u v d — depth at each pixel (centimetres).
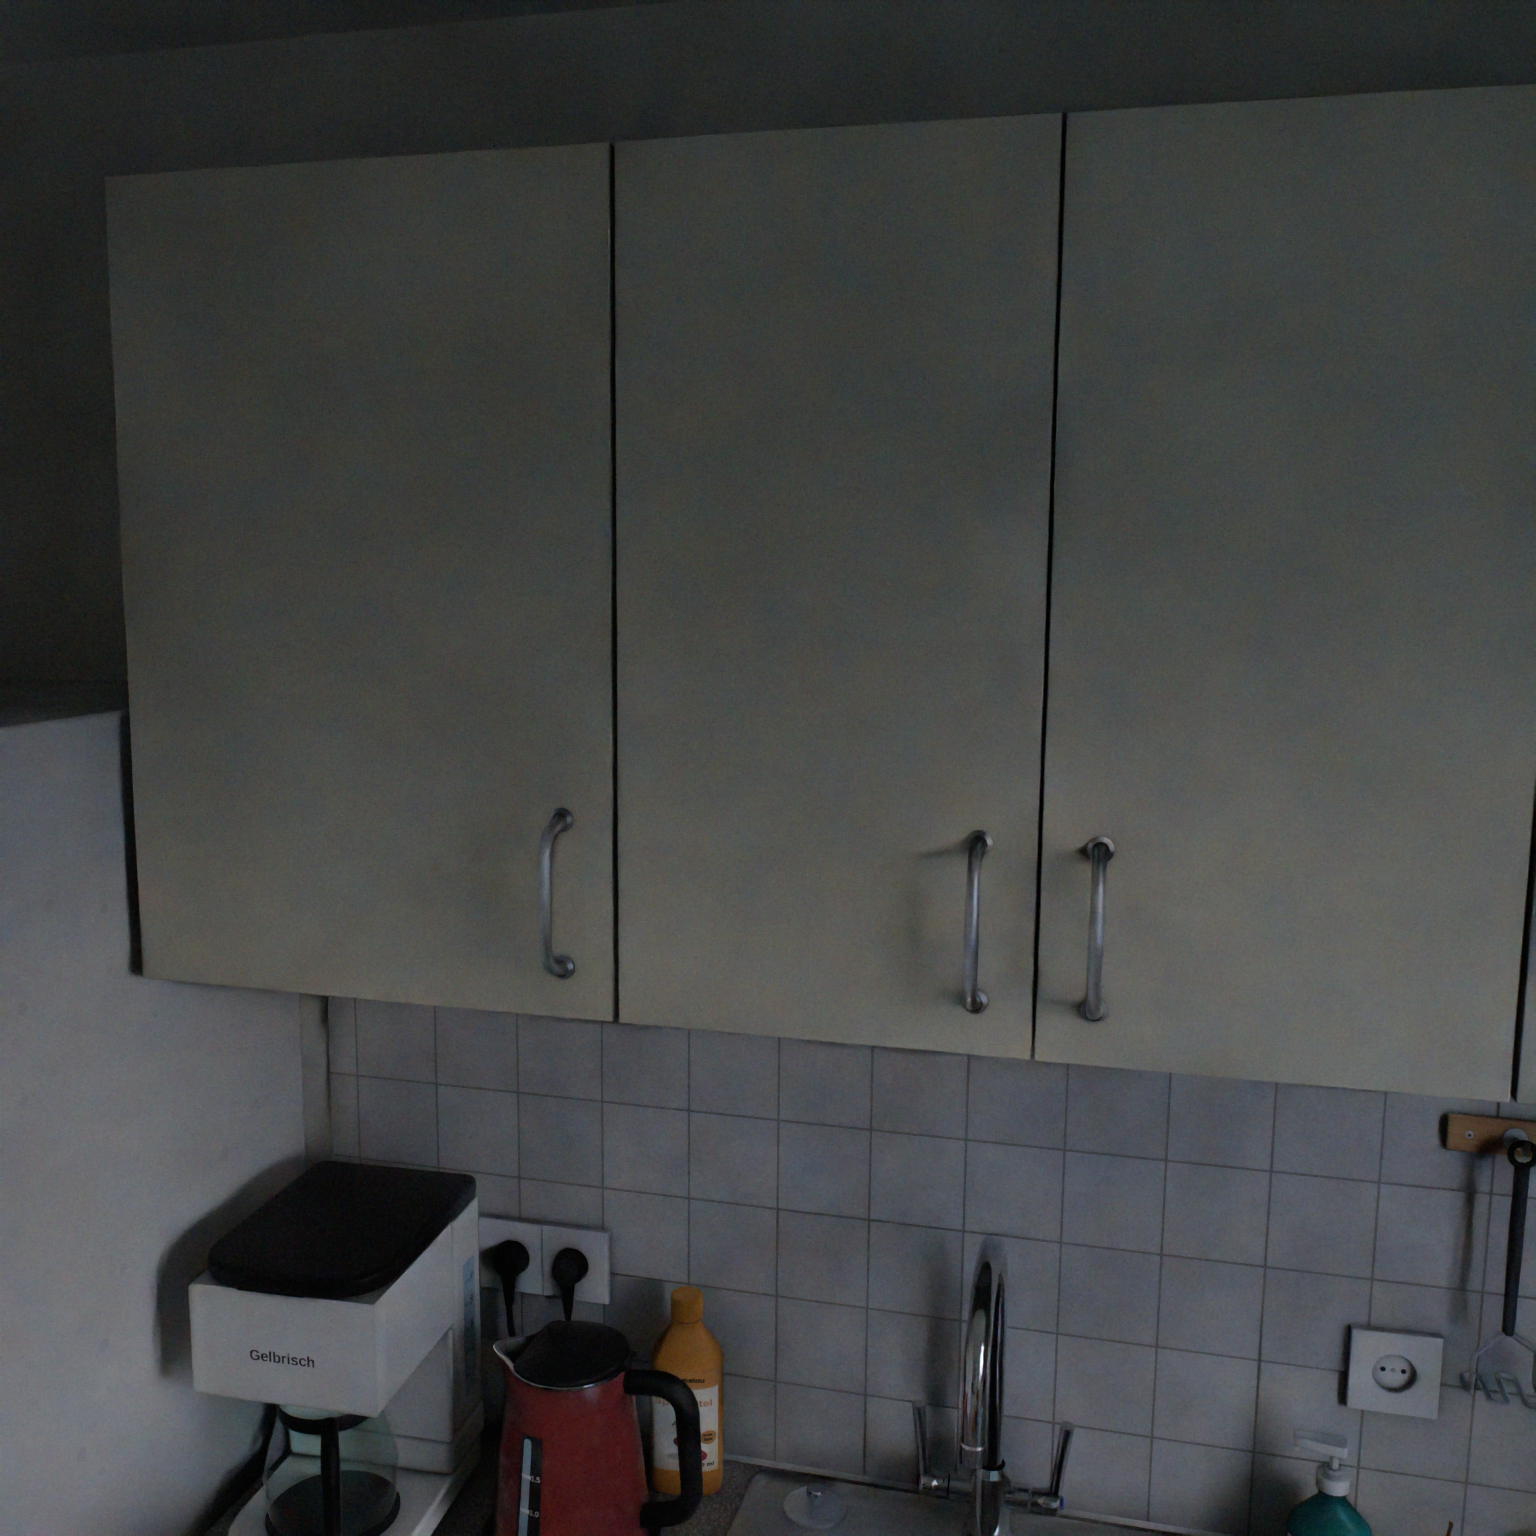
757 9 144.5
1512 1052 108.3
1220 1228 147.7
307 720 129.9
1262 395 106.7
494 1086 166.3
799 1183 158.6
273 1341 138.2
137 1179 141.8
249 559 129.3
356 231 122.7
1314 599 107.7
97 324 167.6
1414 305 103.5
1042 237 109.1
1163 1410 151.7
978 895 112.7
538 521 122.0
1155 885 113.2
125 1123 139.8
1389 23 130.8
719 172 114.5
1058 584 112.1
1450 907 108.1
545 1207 166.7
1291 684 108.8
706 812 121.6
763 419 116.2
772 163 113.4
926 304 111.9
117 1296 139.6
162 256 127.6
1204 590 109.5
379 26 153.7
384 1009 168.6
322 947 132.5
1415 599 105.9
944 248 111.0
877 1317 158.3
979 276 110.6
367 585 126.7
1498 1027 108.3
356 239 122.8
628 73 148.6
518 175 118.6
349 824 130.2
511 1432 143.3
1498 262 101.8
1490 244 101.7
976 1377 129.0
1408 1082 110.4
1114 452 109.8
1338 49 132.1
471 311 121.1
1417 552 105.5
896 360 113.0
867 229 112.3
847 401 114.3
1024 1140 151.7
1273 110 104.1
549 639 123.1
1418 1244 143.1
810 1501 157.1
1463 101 101.0
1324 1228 145.1
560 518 121.5
